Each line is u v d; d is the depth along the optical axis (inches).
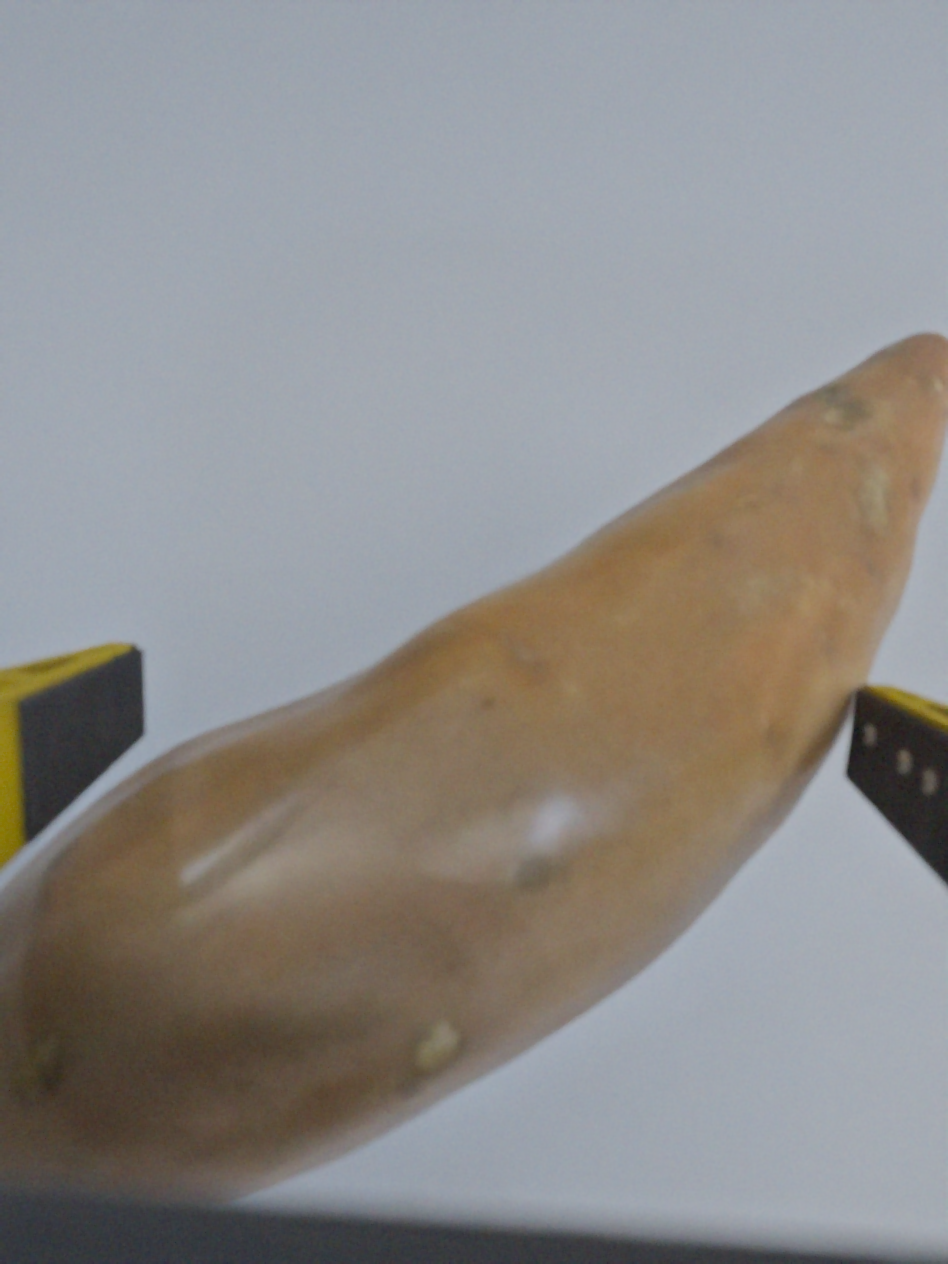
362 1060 3.99
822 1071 8.45
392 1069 4.06
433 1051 4.11
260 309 12.96
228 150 14.57
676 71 15.43
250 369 12.44
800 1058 8.50
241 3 16.44
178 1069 3.87
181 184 14.20
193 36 15.99
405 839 4.02
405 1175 8.10
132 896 3.99
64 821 9.59
